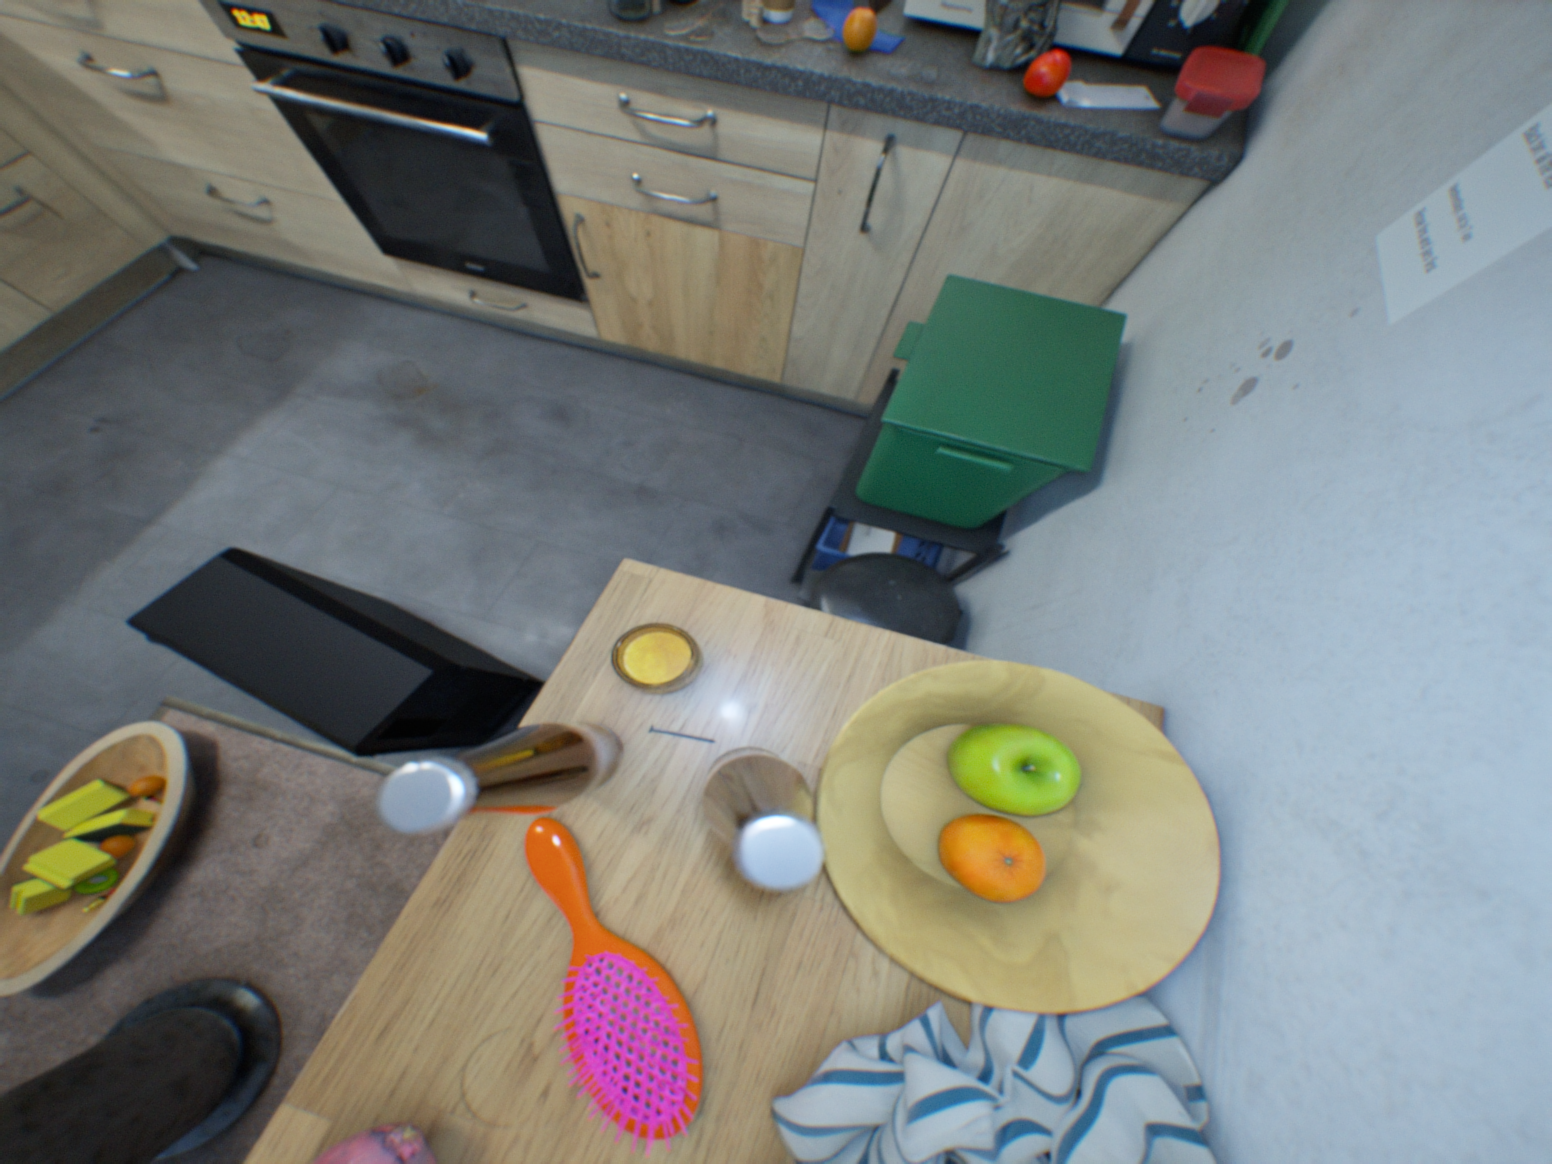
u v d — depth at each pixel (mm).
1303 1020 260
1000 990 298
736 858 176
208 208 1504
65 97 1263
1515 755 232
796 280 1174
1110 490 673
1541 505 262
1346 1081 236
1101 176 827
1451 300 354
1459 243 367
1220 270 659
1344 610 330
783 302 1243
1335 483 375
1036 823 378
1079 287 1007
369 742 784
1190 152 743
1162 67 822
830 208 997
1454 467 307
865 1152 307
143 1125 787
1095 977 305
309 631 816
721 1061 324
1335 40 645
